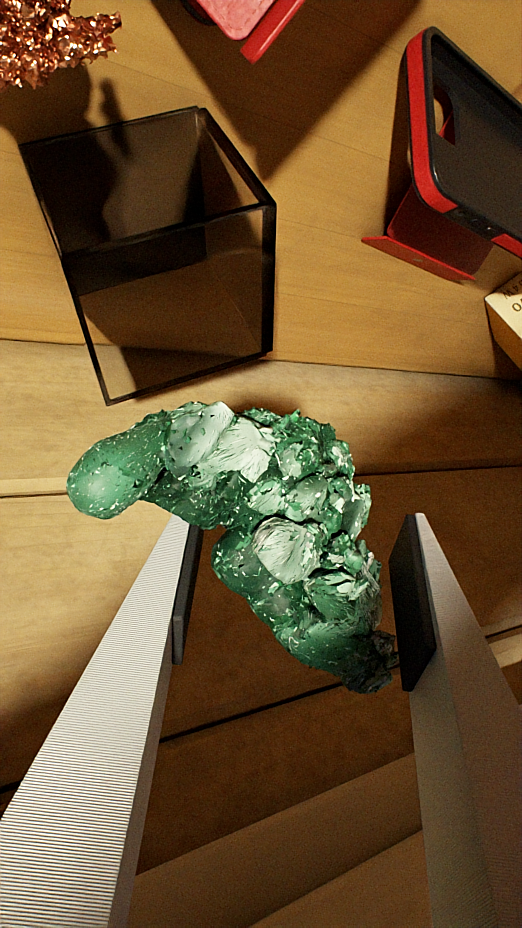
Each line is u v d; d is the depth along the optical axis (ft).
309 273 1.176
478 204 0.962
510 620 1.150
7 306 0.972
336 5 0.816
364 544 0.430
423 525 0.415
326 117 0.936
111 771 0.273
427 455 1.397
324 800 0.676
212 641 0.841
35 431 0.947
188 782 0.706
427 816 0.332
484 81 0.970
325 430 0.405
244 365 1.314
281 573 0.349
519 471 1.538
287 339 1.300
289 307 1.227
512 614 1.157
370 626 0.407
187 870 0.574
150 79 0.796
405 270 1.276
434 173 0.831
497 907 0.247
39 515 0.853
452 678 0.326
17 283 0.948
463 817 0.286
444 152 0.909
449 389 1.668
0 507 0.834
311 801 0.671
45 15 0.576
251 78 0.846
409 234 1.131
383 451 1.329
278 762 0.769
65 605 0.782
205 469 0.350
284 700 0.854
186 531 0.390
